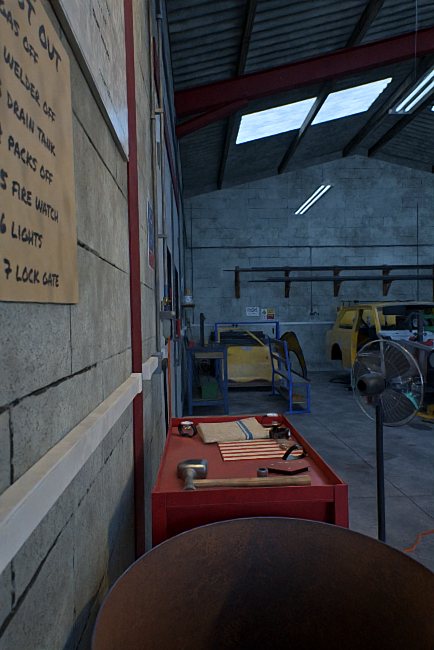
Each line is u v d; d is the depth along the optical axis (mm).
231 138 7488
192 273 9678
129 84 1376
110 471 988
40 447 557
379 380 1977
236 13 4353
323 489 985
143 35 1907
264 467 1195
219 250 9733
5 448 457
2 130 451
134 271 1382
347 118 8068
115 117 1065
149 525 1754
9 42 478
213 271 9733
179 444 1423
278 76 5242
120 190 1207
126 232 1285
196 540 905
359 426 5005
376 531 2614
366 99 7361
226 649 939
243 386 7320
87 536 782
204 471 1116
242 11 4353
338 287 9665
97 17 894
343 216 9901
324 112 7448
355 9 4864
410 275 9559
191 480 1034
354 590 889
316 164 9838
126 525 1199
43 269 558
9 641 466
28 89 527
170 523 994
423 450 4119
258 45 4976
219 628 933
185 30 4434
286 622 950
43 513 477
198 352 5662
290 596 947
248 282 9787
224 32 4622
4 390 454
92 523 819
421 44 5346
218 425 1584
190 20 4302
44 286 561
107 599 701
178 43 4594
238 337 9270
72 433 660
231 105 5212
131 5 1482
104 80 944
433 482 3352
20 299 484
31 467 515
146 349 1737
